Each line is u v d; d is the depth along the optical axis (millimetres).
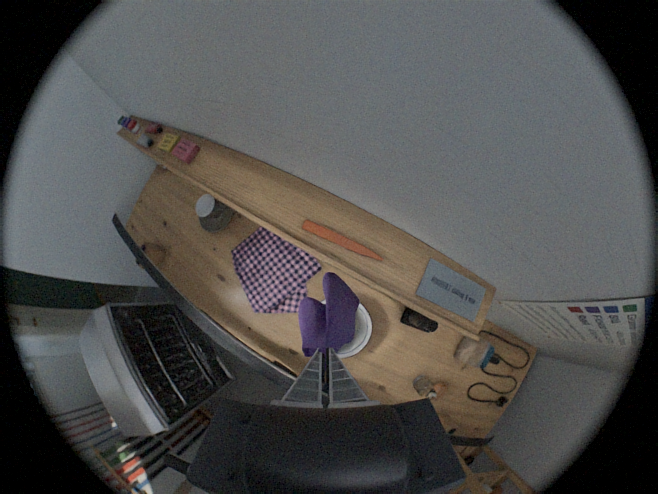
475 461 434
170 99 239
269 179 339
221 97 192
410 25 54
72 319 820
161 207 694
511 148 83
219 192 341
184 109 263
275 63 117
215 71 144
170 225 674
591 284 87
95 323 516
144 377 604
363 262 304
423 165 156
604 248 54
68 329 594
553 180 73
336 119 159
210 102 212
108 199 584
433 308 284
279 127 214
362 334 541
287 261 615
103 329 536
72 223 399
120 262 777
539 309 222
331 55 95
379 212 302
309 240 314
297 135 214
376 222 314
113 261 722
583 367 242
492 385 484
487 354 406
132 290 1534
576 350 219
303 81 129
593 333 113
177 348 994
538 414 336
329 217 320
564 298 147
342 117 153
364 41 76
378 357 551
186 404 728
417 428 51
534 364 582
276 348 571
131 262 865
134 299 1514
